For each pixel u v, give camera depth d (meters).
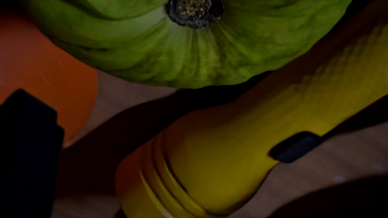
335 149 0.349
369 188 0.368
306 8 0.200
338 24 0.298
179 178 0.308
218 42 0.212
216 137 0.303
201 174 0.304
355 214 0.383
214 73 0.221
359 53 0.271
